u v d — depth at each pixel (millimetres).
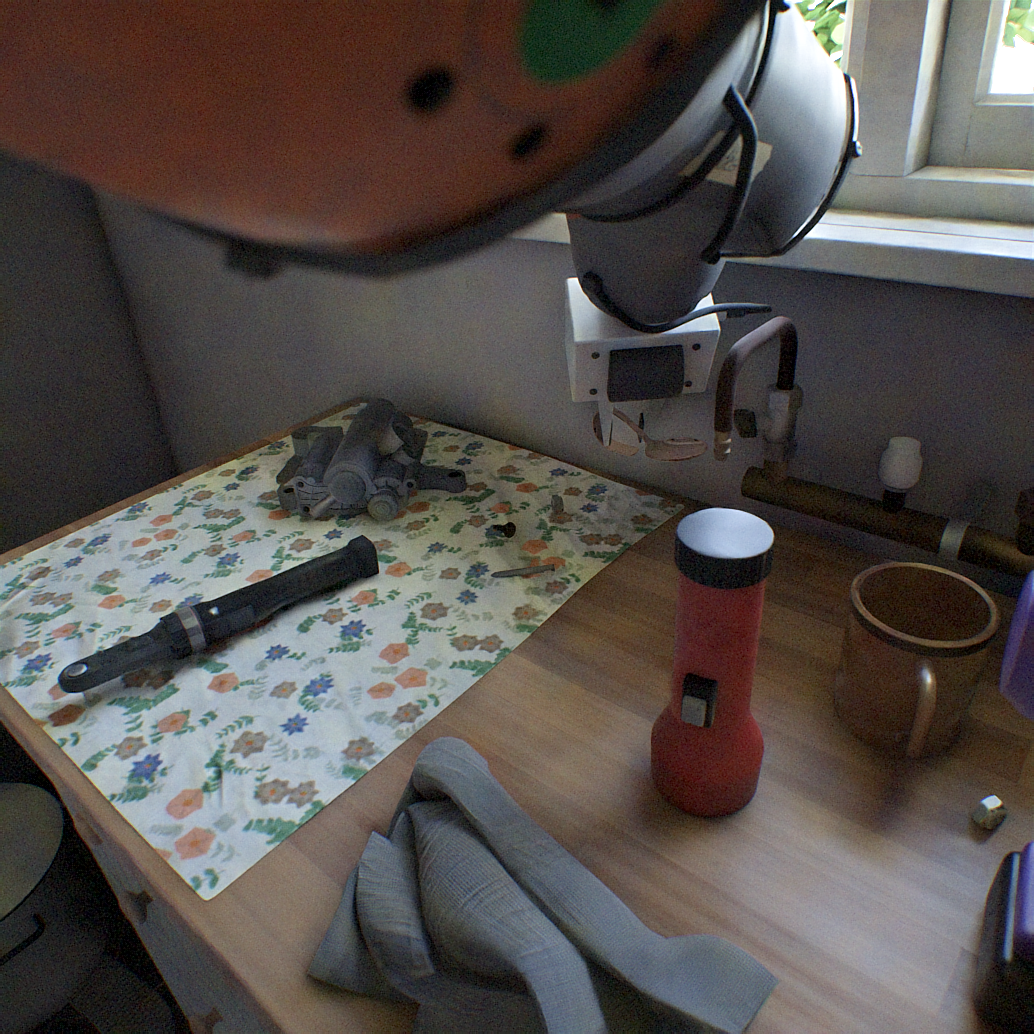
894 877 417
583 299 566
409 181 78
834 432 656
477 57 64
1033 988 323
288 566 719
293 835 466
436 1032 348
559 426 859
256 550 747
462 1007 337
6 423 1330
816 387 649
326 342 1073
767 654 578
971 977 368
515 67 67
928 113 599
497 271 820
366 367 1039
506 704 551
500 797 428
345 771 506
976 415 577
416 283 907
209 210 75
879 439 634
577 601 648
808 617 611
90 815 489
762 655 577
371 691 569
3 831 1200
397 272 101
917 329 578
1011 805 450
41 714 567
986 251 490
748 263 592
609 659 584
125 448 1509
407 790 462
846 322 610
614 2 67
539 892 377
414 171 76
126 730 549
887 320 589
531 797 480
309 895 431
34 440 1374
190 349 1342
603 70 75
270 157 68
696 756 444
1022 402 553
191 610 599
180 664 608
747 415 586
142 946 1315
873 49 568
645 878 428
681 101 87
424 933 378
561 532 740
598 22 68
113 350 1438
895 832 441
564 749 512
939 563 645
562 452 873
